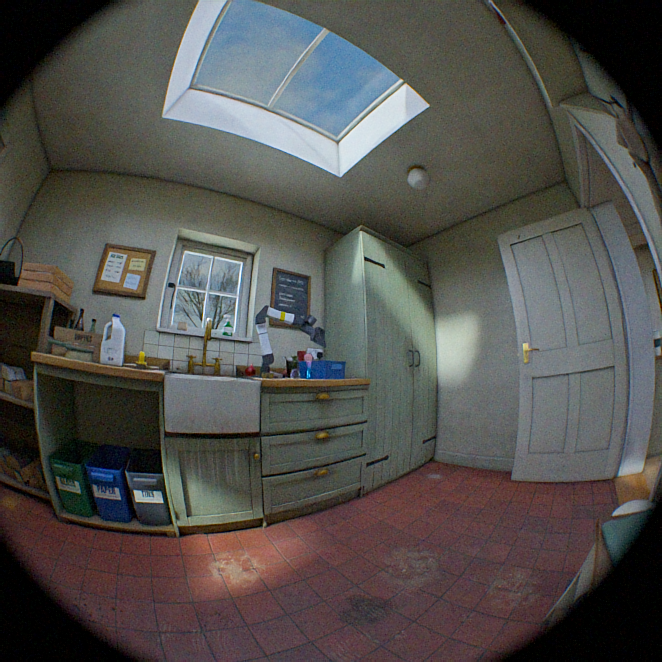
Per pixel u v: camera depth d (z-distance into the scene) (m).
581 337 0.901
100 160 0.982
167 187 1.452
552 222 1.070
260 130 1.266
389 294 1.849
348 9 0.344
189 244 1.685
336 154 1.658
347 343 1.788
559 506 0.552
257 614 0.350
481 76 0.544
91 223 1.076
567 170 0.807
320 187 1.737
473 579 0.395
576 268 0.940
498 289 1.662
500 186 1.373
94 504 0.584
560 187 1.029
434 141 1.142
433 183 1.553
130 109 0.700
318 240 2.221
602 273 0.741
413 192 1.702
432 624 0.236
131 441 1.081
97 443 0.879
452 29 0.321
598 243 0.743
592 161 0.437
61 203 0.888
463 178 1.418
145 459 1.042
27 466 0.389
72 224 0.973
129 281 1.241
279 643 0.219
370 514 1.135
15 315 0.637
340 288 1.948
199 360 1.457
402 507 1.172
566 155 0.673
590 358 0.814
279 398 1.179
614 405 0.572
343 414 1.392
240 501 0.945
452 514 0.958
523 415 1.189
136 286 1.268
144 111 0.764
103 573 0.242
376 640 0.222
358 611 0.381
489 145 1.023
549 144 0.750
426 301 2.178
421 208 1.897
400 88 1.060
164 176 1.398
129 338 1.210
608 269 0.692
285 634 0.265
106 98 0.522
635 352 0.489
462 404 1.829
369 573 0.605
